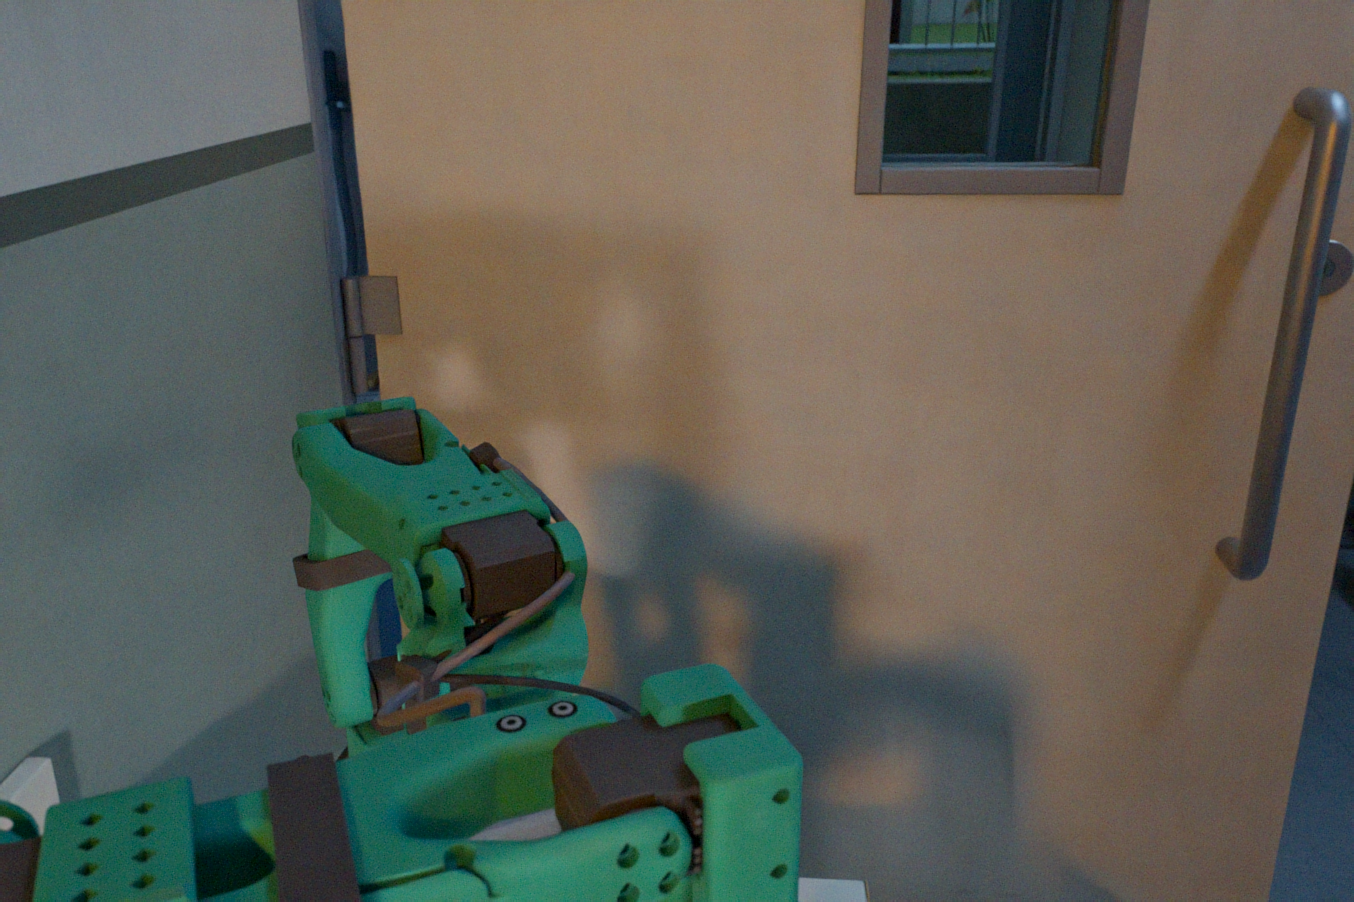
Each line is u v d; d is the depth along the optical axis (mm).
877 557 1173
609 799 268
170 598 810
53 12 668
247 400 925
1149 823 1244
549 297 1116
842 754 1253
